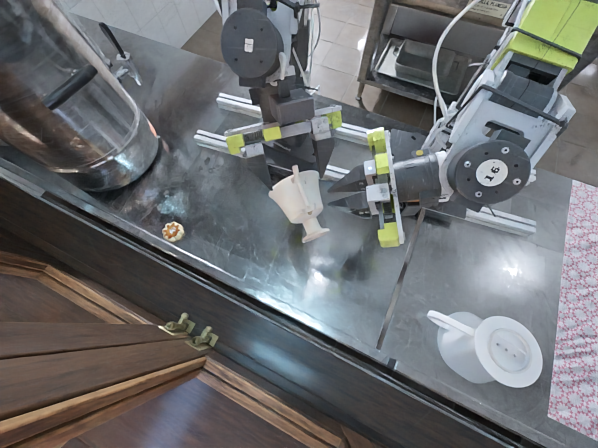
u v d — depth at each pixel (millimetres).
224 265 595
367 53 1608
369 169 350
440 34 1813
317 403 439
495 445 412
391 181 320
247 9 234
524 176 224
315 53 2180
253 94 334
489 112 259
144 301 511
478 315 541
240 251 607
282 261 595
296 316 456
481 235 607
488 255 589
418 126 1859
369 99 1969
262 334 483
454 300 554
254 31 242
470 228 614
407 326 536
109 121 544
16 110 426
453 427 422
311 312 552
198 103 788
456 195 249
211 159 708
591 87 1959
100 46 901
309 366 461
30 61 396
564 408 476
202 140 697
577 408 476
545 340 520
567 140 1781
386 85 1741
